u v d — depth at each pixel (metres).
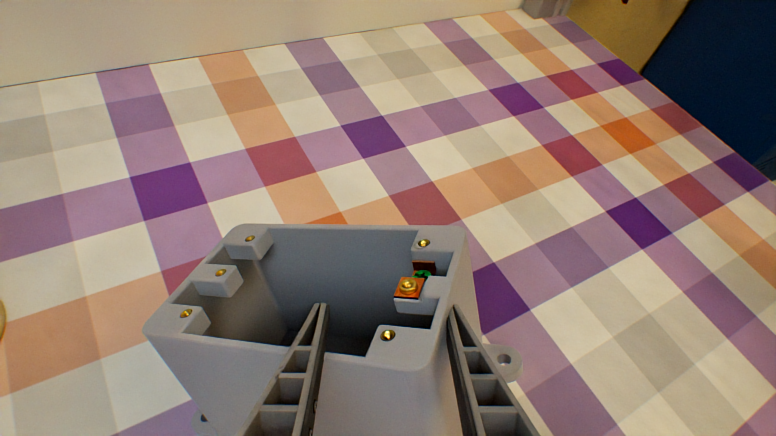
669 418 0.300
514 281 0.344
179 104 0.395
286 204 0.350
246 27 0.440
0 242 0.292
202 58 0.437
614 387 0.306
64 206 0.316
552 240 0.375
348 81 0.455
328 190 0.366
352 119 0.422
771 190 0.469
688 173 0.462
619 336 0.331
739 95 1.417
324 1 0.460
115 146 0.355
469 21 0.570
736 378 0.327
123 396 0.252
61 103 0.372
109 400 0.249
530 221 0.384
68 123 0.361
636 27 1.437
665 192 0.437
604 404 0.298
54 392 0.247
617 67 0.566
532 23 0.596
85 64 0.391
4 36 0.346
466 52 0.525
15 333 0.261
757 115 1.391
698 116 1.538
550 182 0.417
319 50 0.478
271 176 0.364
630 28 1.424
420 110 0.447
